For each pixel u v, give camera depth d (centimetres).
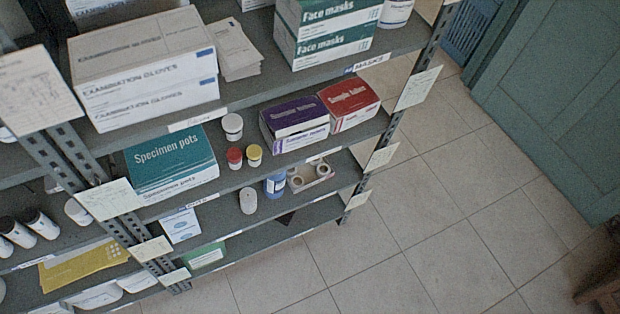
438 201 186.1
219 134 110.3
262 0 87.6
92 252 119.8
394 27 83.5
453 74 238.4
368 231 177.8
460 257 168.6
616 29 133.9
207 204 134.9
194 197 98.3
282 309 157.8
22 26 84.7
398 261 168.8
